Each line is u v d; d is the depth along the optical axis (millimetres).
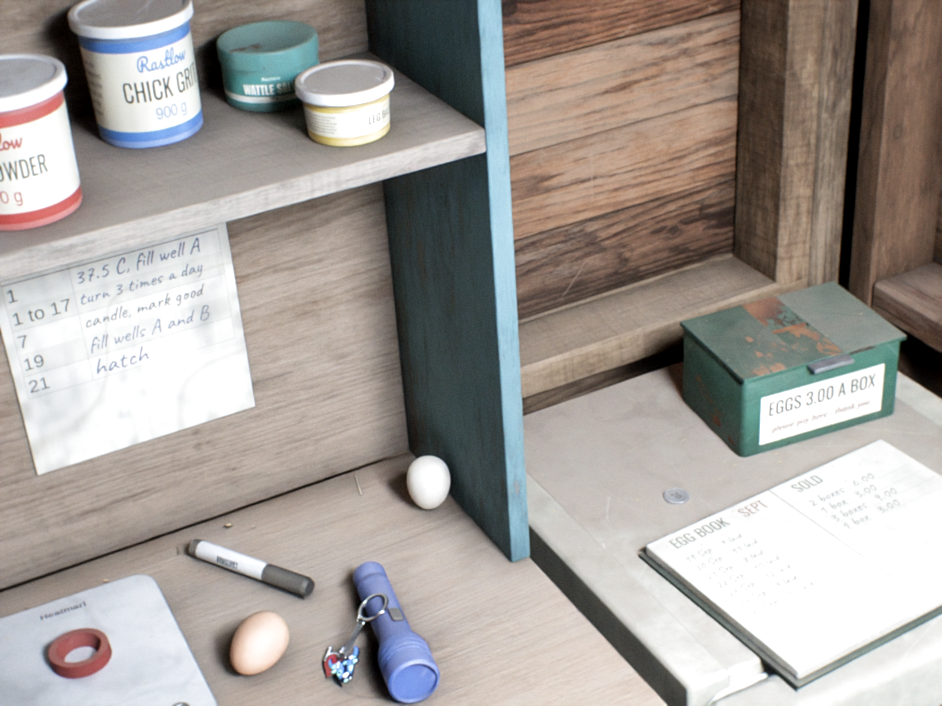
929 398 1640
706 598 1373
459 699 1300
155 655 1344
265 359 1488
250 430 1515
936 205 1774
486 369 1367
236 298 1441
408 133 1228
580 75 1643
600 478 1555
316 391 1532
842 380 1566
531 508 1519
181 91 1226
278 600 1424
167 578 1462
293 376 1511
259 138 1238
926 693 1343
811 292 1652
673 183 1767
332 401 1546
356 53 1390
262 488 1552
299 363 1508
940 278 1775
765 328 1595
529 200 1683
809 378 1549
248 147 1224
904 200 1747
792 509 1468
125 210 1138
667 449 1591
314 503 1549
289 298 1471
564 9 1599
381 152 1199
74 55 1275
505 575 1434
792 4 1622
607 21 1630
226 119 1276
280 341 1487
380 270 1505
